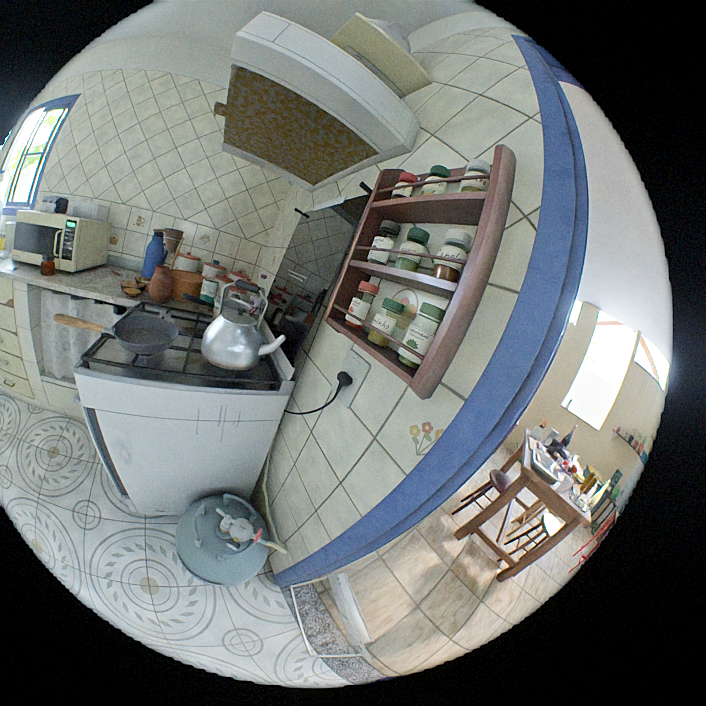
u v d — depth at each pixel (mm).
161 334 481
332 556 302
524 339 160
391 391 323
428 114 300
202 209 1086
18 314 335
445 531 817
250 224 1268
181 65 513
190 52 468
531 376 151
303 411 552
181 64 507
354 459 354
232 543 338
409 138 331
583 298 1351
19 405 367
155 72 456
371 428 340
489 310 209
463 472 187
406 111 296
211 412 456
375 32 167
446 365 237
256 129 437
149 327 478
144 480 433
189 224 1087
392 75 302
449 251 220
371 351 292
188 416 430
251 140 504
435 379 236
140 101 542
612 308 874
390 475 278
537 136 114
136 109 562
